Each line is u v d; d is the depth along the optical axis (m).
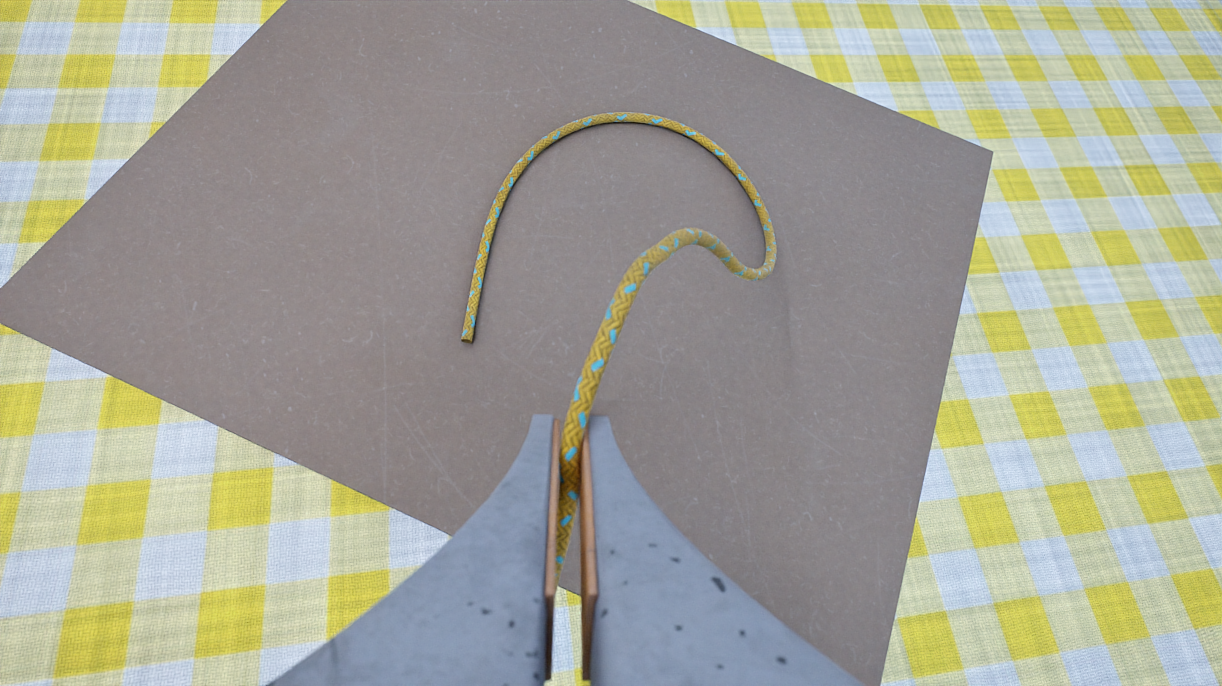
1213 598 0.209
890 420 0.216
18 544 0.173
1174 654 0.200
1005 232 0.260
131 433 0.188
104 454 0.185
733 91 0.267
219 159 0.224
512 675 0.064
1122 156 0.285
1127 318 0.250
